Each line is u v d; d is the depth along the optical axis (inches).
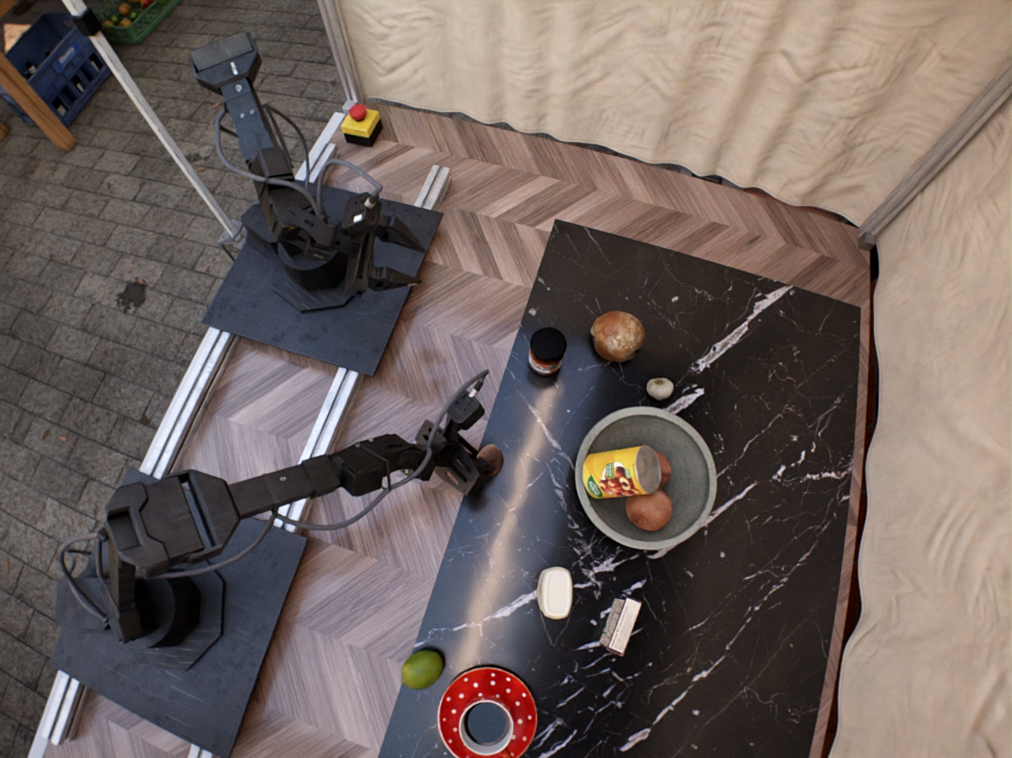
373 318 38.88
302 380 39.04
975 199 30.84
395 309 39.16
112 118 88.11
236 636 30.96
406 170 46.18
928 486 30.10
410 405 38.46
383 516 35.64
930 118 33.38
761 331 40.92
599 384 39.18
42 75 78.29
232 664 30.34
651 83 39.39
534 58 40.34
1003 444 24.65
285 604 33.43
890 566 31.10
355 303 39.31
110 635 30.24
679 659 32.52
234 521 22.06
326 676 31.91
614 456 32.49
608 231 44.05
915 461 31.71
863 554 34.32
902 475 32.82
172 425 36.03
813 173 41.61
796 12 30.92
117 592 22.61
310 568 34.31
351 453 27.24
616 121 44.29
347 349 37.98
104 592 26.52
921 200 38.11
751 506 36.07
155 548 19.38
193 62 27.23
